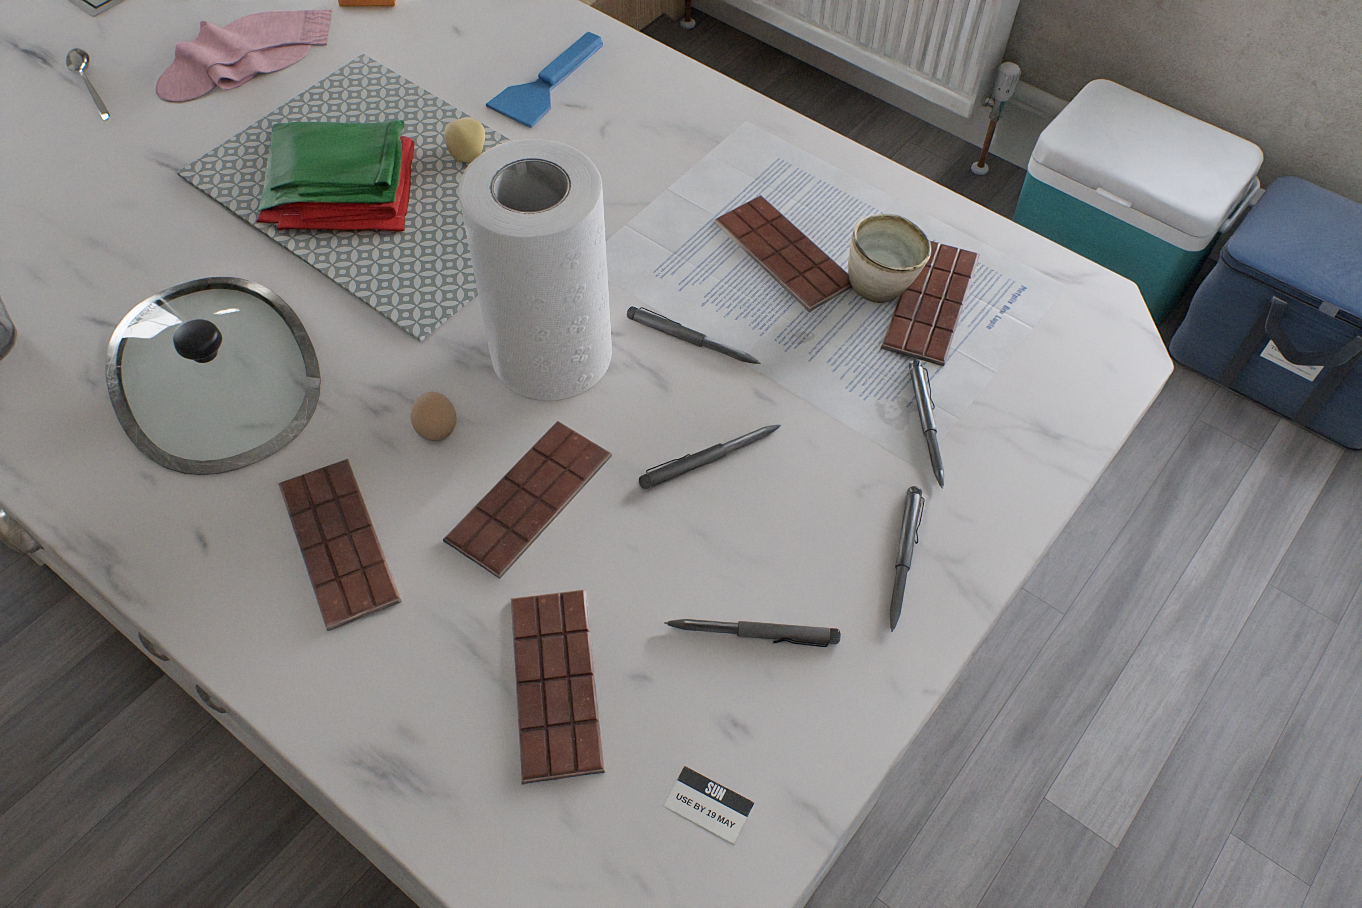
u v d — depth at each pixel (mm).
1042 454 1085
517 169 986
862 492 1058
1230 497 2148
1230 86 2244
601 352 1099
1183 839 1788
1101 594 2028
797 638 963
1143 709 1907
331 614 970
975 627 981
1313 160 2237
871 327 1172
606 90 1379
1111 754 1863
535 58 1411
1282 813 1814
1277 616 2009
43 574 2020
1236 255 2080
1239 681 1939
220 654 957
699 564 1012
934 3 2393
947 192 1287
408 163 1279
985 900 1731
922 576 1008
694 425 1098
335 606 974
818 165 1309
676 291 1196
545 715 924
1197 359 2281
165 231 1233
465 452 1076
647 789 897
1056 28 2396
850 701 941
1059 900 1733
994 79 2511
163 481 1053
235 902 1714
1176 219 2126
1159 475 2174
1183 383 2301
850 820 887
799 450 1083
